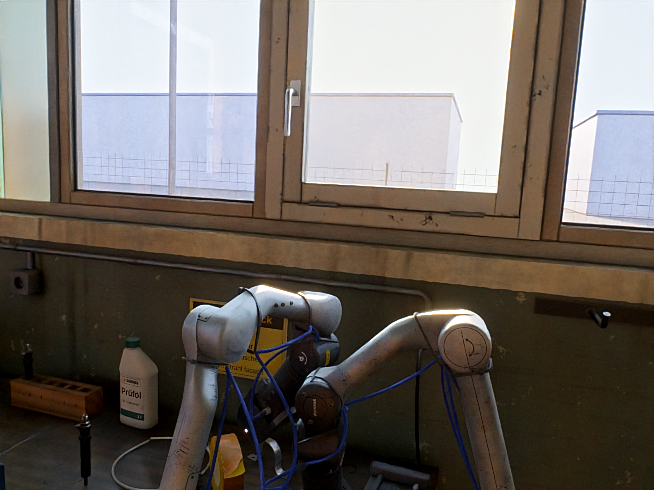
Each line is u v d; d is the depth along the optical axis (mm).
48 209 1678
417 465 1223
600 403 1173
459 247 1303
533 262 1180
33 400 1428
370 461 1263
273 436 1360
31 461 1191
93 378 1603
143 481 1138
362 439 1358
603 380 1165
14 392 1446
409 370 1298
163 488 639
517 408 1230
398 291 1263
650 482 1161
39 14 1622
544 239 1233
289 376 880
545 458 1224
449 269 1238
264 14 1372
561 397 1197
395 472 1089
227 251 1411
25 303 1650
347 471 1216
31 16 1632
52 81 1595
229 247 1407
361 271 1304
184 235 1445
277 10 1345
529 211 1221
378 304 1301
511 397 1231
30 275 1570
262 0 1369
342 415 763
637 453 1162
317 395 718
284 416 908
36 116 1672
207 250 1429
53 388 1411
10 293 1664
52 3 1561
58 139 1618
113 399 1590
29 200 1699
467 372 667
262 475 617
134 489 1101
